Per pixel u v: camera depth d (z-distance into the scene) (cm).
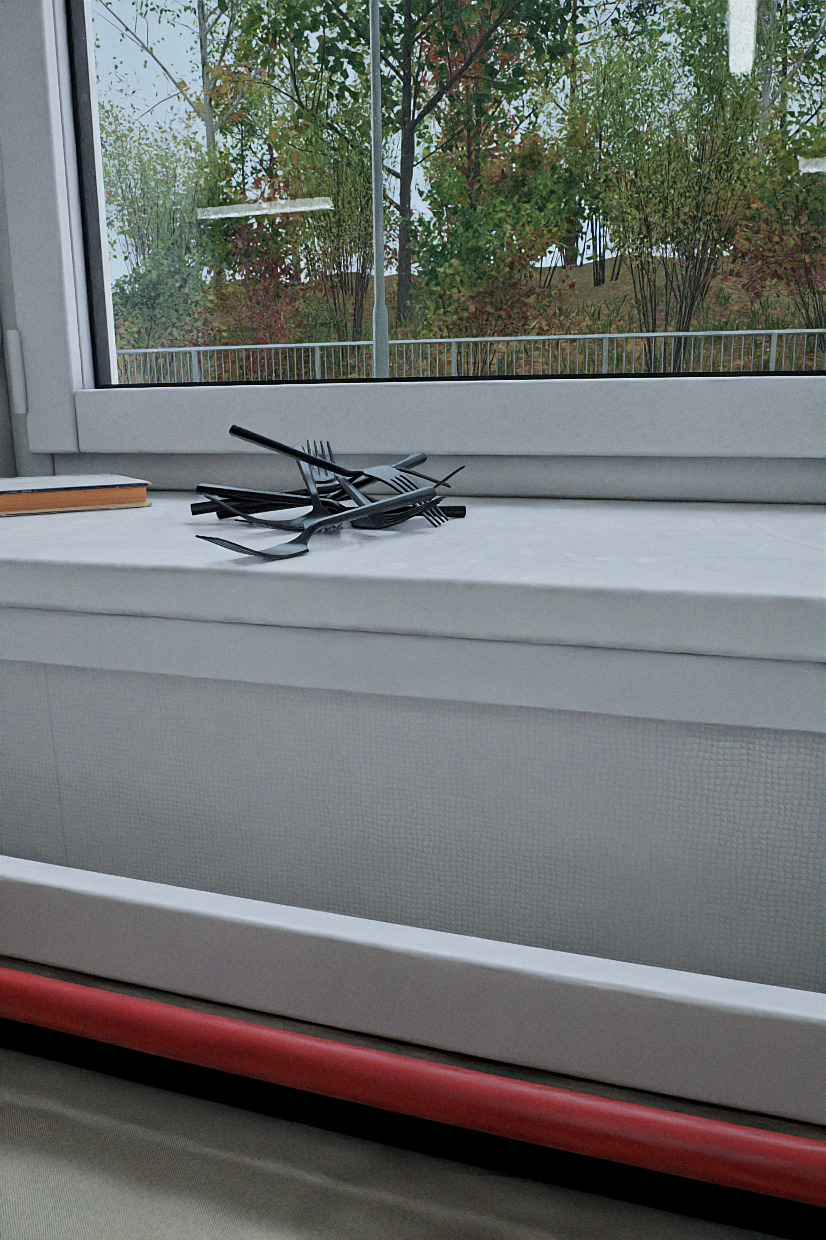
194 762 54.2
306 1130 27.9
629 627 42.0
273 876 54.2
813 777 43.4
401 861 51.3
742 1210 30.0
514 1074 25.2
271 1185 24.5
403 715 49.3
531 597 43.1
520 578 44.1
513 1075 25.2
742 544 53.8
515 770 48.0
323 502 63.3
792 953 45.5
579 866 48.1
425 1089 23.5
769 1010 23.4
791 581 42.7
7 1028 38.8
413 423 80.5
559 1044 24.9
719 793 44.9
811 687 41.2
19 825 59.6
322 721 50.9
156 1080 36.8
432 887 51.1
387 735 49.8
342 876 52.7
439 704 48.5
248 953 27.8
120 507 76.4
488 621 44.0
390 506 57.8
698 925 46.8
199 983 28.3
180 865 56.2
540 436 77.3
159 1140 26.1
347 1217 23.4
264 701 51.8
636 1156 21.8
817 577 43.6
